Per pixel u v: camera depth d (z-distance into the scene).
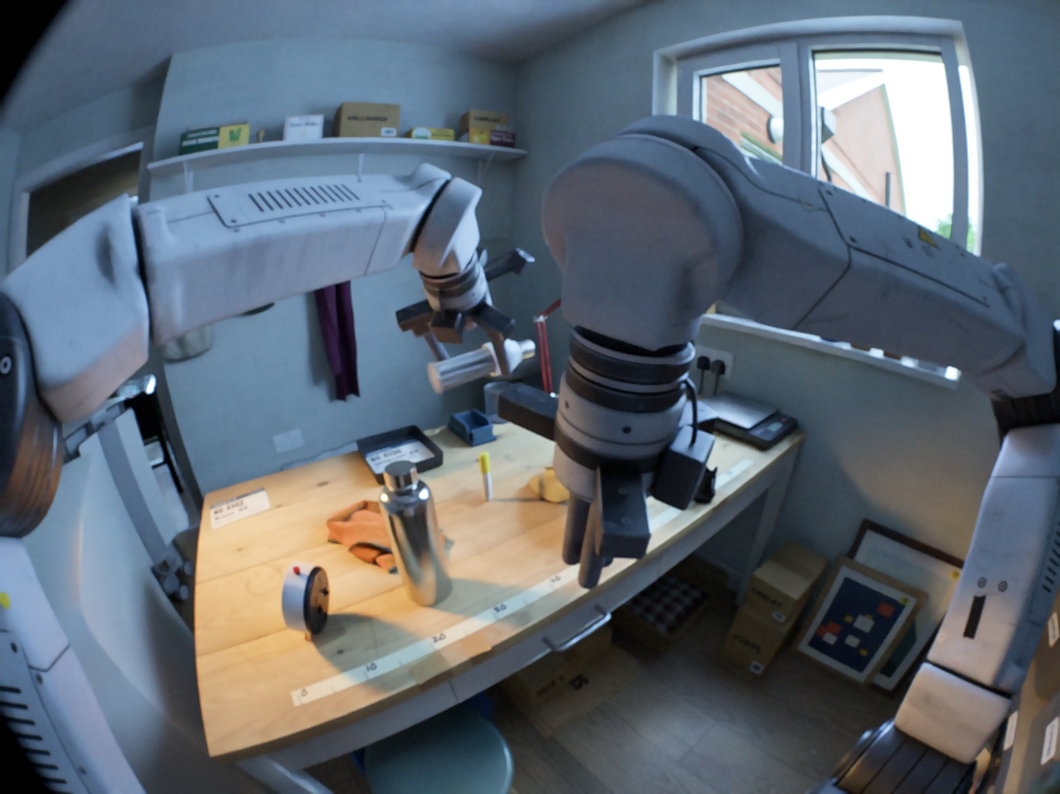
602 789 0.755
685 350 0.204
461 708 0.610
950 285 0.158
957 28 0.436
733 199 0.141
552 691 1.028
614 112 1.365
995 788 0.236
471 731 0.567
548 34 1.364
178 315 0.137
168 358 1.036
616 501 0.187
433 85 1.464
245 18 0.618
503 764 0.510
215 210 0.145
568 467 0.221
